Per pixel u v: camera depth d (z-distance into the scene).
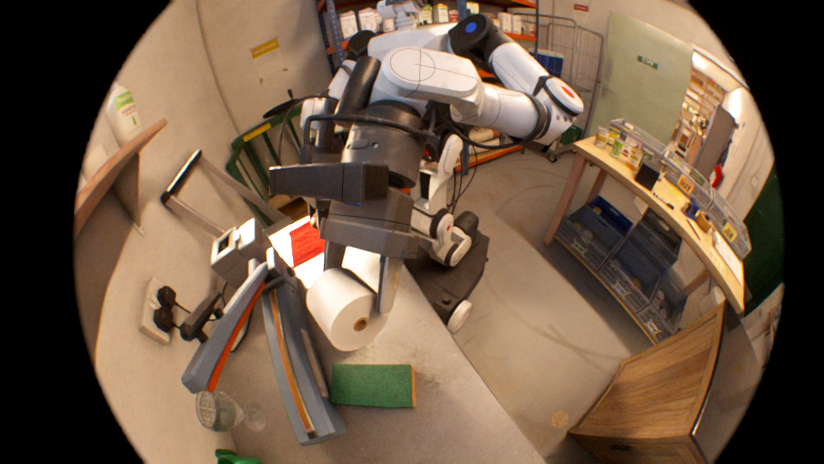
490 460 0.269
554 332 1.220
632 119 1.548
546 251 1.596
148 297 0.215
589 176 2.168
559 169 2.257
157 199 0.328
